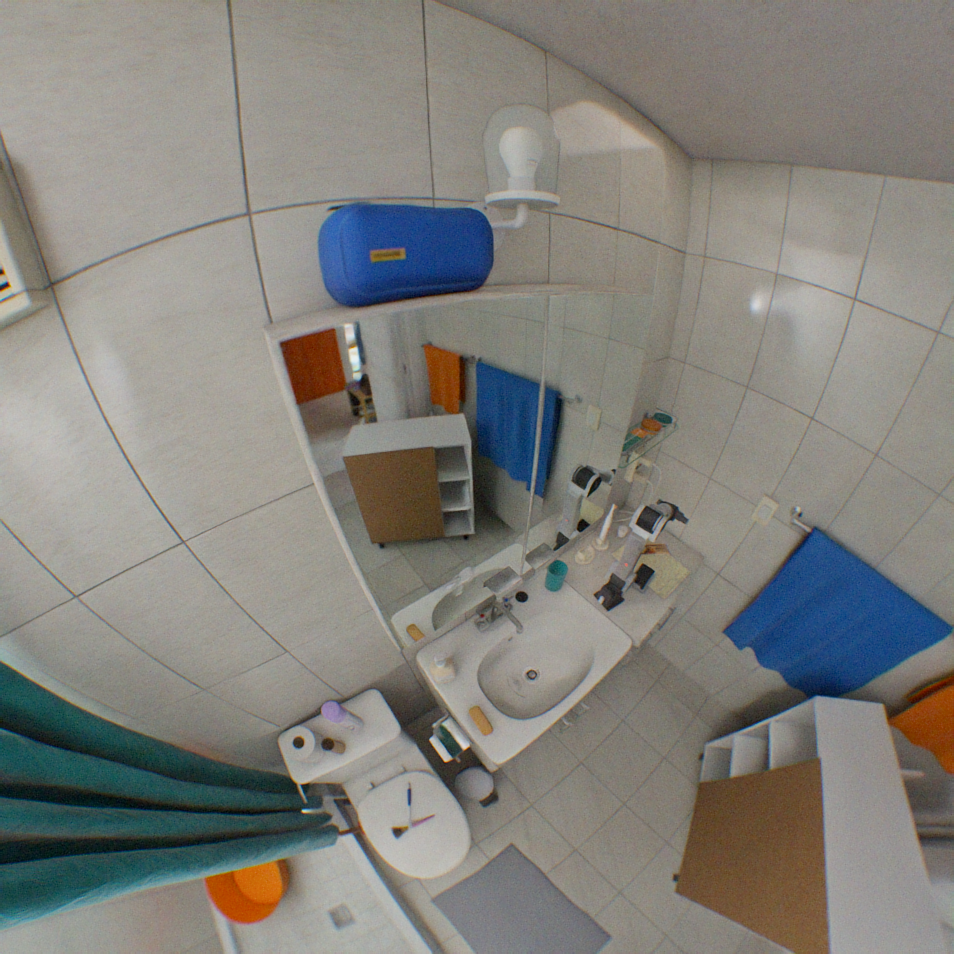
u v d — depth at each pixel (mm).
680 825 815
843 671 611
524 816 1009
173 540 372
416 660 977
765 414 806
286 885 605
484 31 198
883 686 485
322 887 650
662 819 867
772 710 976
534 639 1114
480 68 243
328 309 361
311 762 702
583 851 824
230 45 102
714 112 303
